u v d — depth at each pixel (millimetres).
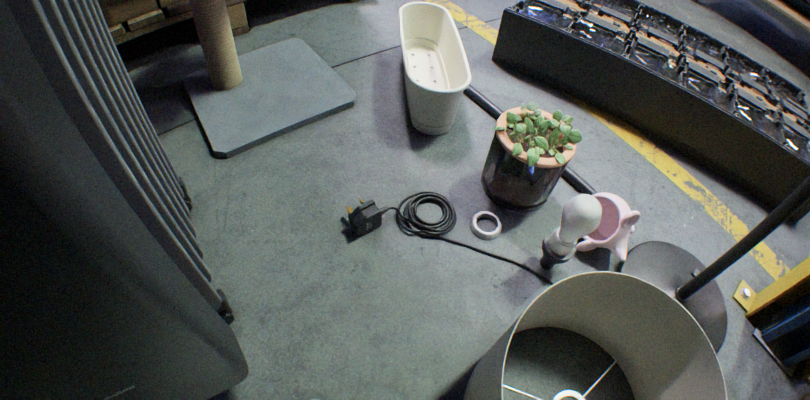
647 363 476
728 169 803
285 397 488
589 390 469
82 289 186
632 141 872
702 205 758
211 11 709
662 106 827
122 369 262
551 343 558
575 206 514
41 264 158
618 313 486
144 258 232
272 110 824
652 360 466
